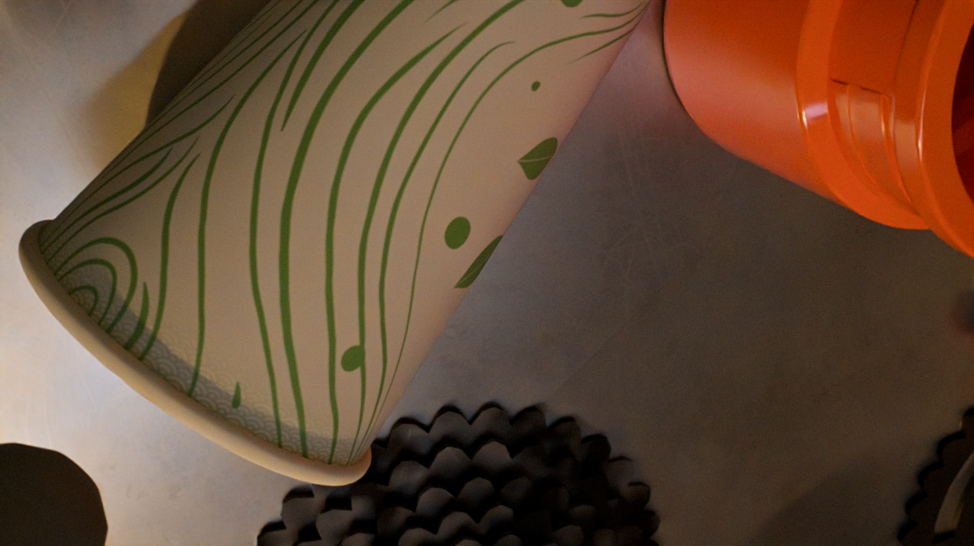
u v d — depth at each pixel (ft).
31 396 0.684
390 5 0.468
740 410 0.874
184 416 0.440
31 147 0.617
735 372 0.854
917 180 0.461
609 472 0.852
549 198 0.734
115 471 0.726
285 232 0.454
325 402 0.482
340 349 0.476
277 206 0.453
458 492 0.777
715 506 0.914
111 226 0.465
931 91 0.435
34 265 0.466
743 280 0.816
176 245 0.451
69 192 0.635
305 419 0.478
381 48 0.464
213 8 0.614
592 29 0.506
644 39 0.703
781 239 0.809
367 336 0.484
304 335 0.463
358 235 0.464
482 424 0.792
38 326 0.665
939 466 0.969
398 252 0.477
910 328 0.891
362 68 0.462
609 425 0.839
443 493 0.770
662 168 0.751
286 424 0.471
